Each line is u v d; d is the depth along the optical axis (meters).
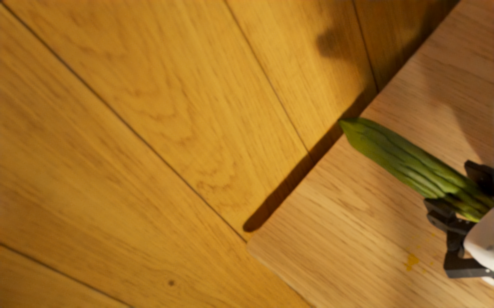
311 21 0.556
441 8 0.737
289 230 0.616
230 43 0.491
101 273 0.519
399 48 0.709
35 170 0.414
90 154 0.442
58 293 0.493
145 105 0.457
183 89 0.477
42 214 0.438
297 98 0.602
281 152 0.632
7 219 0.419
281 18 0.522
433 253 0.569
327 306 0.569
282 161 0.642
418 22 0.711
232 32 0.486
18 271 0.450
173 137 0.497
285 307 0.849
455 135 0.623
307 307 0.912
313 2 0.544
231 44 0.492
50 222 0.448
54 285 0.485
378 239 0.589
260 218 0.669
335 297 0.571
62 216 0.453
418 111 0.647
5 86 0.368
